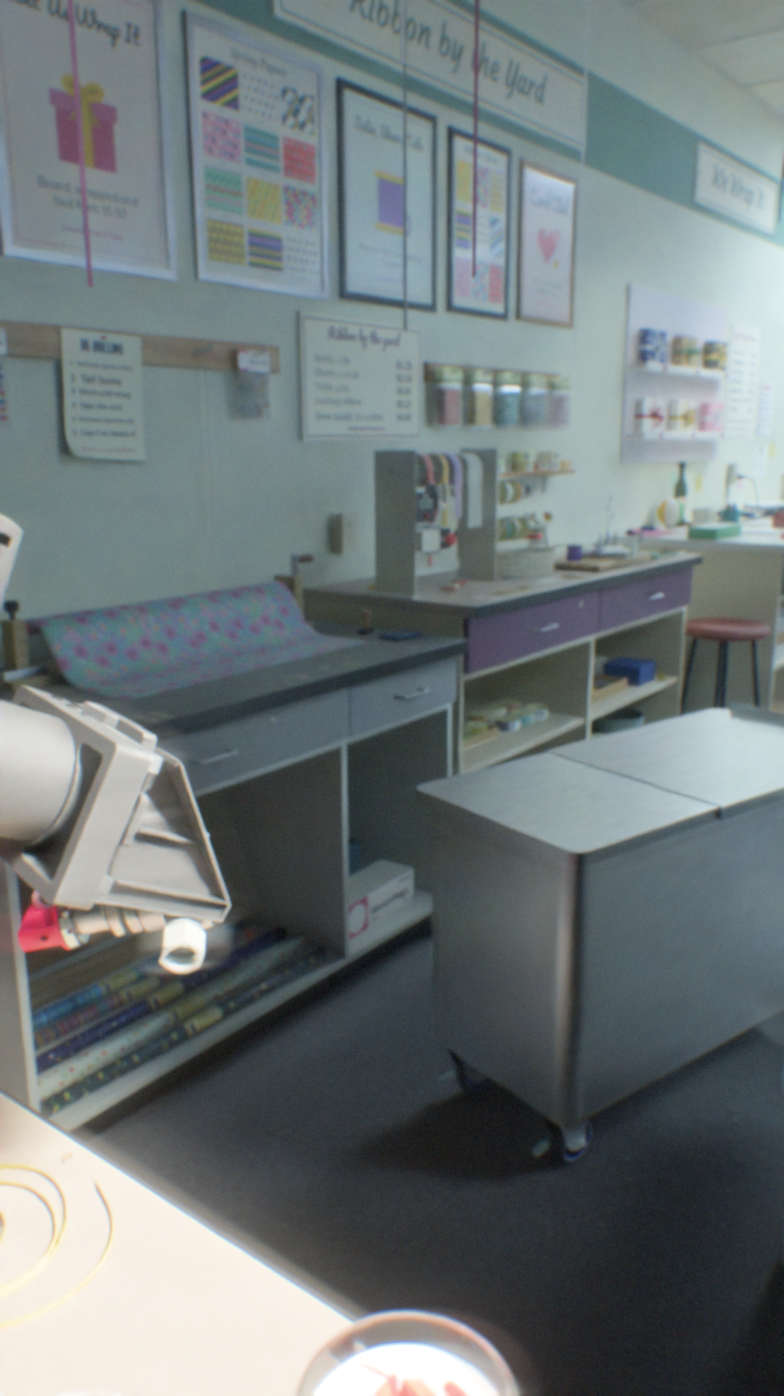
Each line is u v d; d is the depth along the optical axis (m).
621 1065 1.873
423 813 2.803
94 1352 0.474
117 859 0.468
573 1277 1.668
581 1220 1.790
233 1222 1.792
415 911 2.729
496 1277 1.669
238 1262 0.526
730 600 4.169
